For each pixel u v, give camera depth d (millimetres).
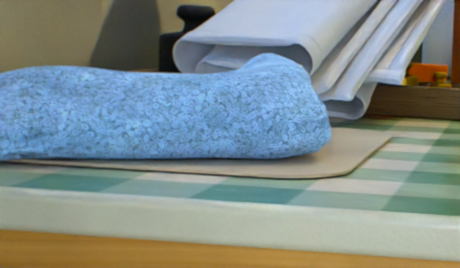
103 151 430
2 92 438
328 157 479
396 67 672
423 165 480
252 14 695
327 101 710
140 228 366
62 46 783
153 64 979
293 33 648
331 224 356
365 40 688
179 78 456
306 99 462
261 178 420
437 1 751
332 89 648
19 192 372
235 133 443
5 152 417
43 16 749
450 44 1286
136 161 440
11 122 422
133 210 365
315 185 407
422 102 727
